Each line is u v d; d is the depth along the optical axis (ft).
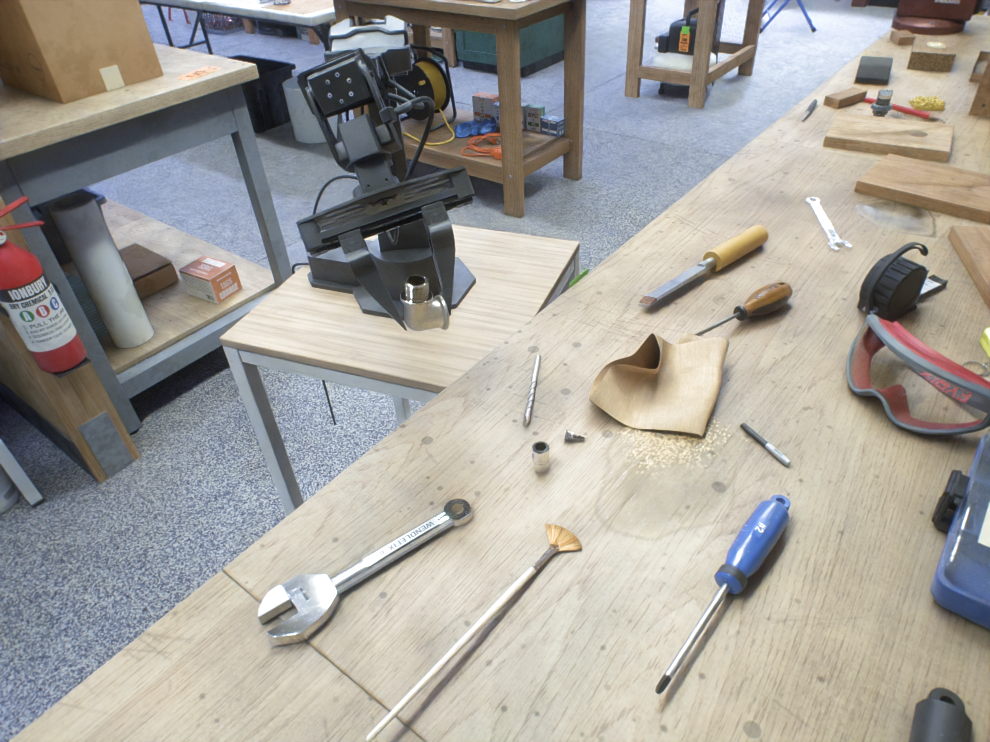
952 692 1.545
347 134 1.904
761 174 3.882
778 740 1.535
